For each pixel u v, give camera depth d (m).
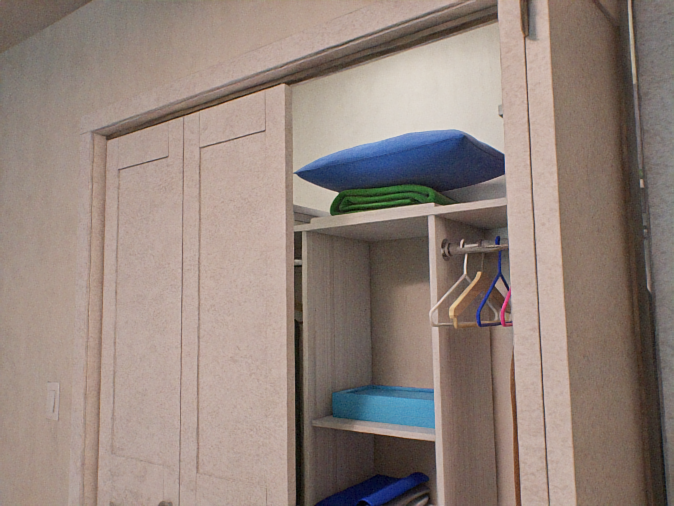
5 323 1.985
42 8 1.849
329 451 1.708
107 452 1.646
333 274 1.791
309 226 1.677
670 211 0.824
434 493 1.782
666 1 0.847
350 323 1.848
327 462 1.697
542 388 0.646
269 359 1.312
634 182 0.897
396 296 1.912
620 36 0.902
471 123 1.800
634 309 0.860
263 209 1.367
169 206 1.565
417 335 1.856
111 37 1.729
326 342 1.736
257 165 1.390
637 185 0.909
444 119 1.856
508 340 1.682
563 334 0.633
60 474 1.716
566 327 0.633
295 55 1.271
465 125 1.812
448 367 1.456
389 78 1.992
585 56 0.783
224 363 1.406
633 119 0.922
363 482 1.787
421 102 1.911
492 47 1.778
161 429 1.526
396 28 1.134
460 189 1.806
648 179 0.843
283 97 1.346
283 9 1.319
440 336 1.431
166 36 1.570
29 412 1.847
